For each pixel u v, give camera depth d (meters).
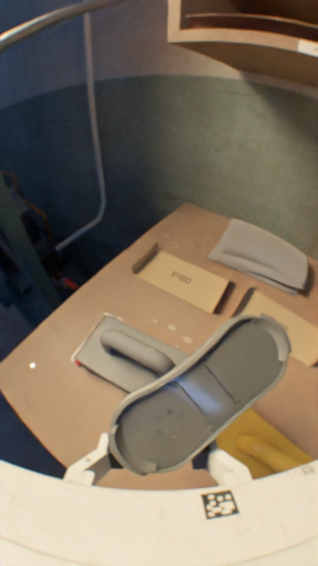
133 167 0.617
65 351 0.300
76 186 0.857
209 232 0.501
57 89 0.537
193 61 0.310
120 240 0.923
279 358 0.111
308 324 0.332
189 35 0.133
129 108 0.477
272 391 0.261
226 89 0.325
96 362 0.270
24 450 0.728
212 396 0.102
